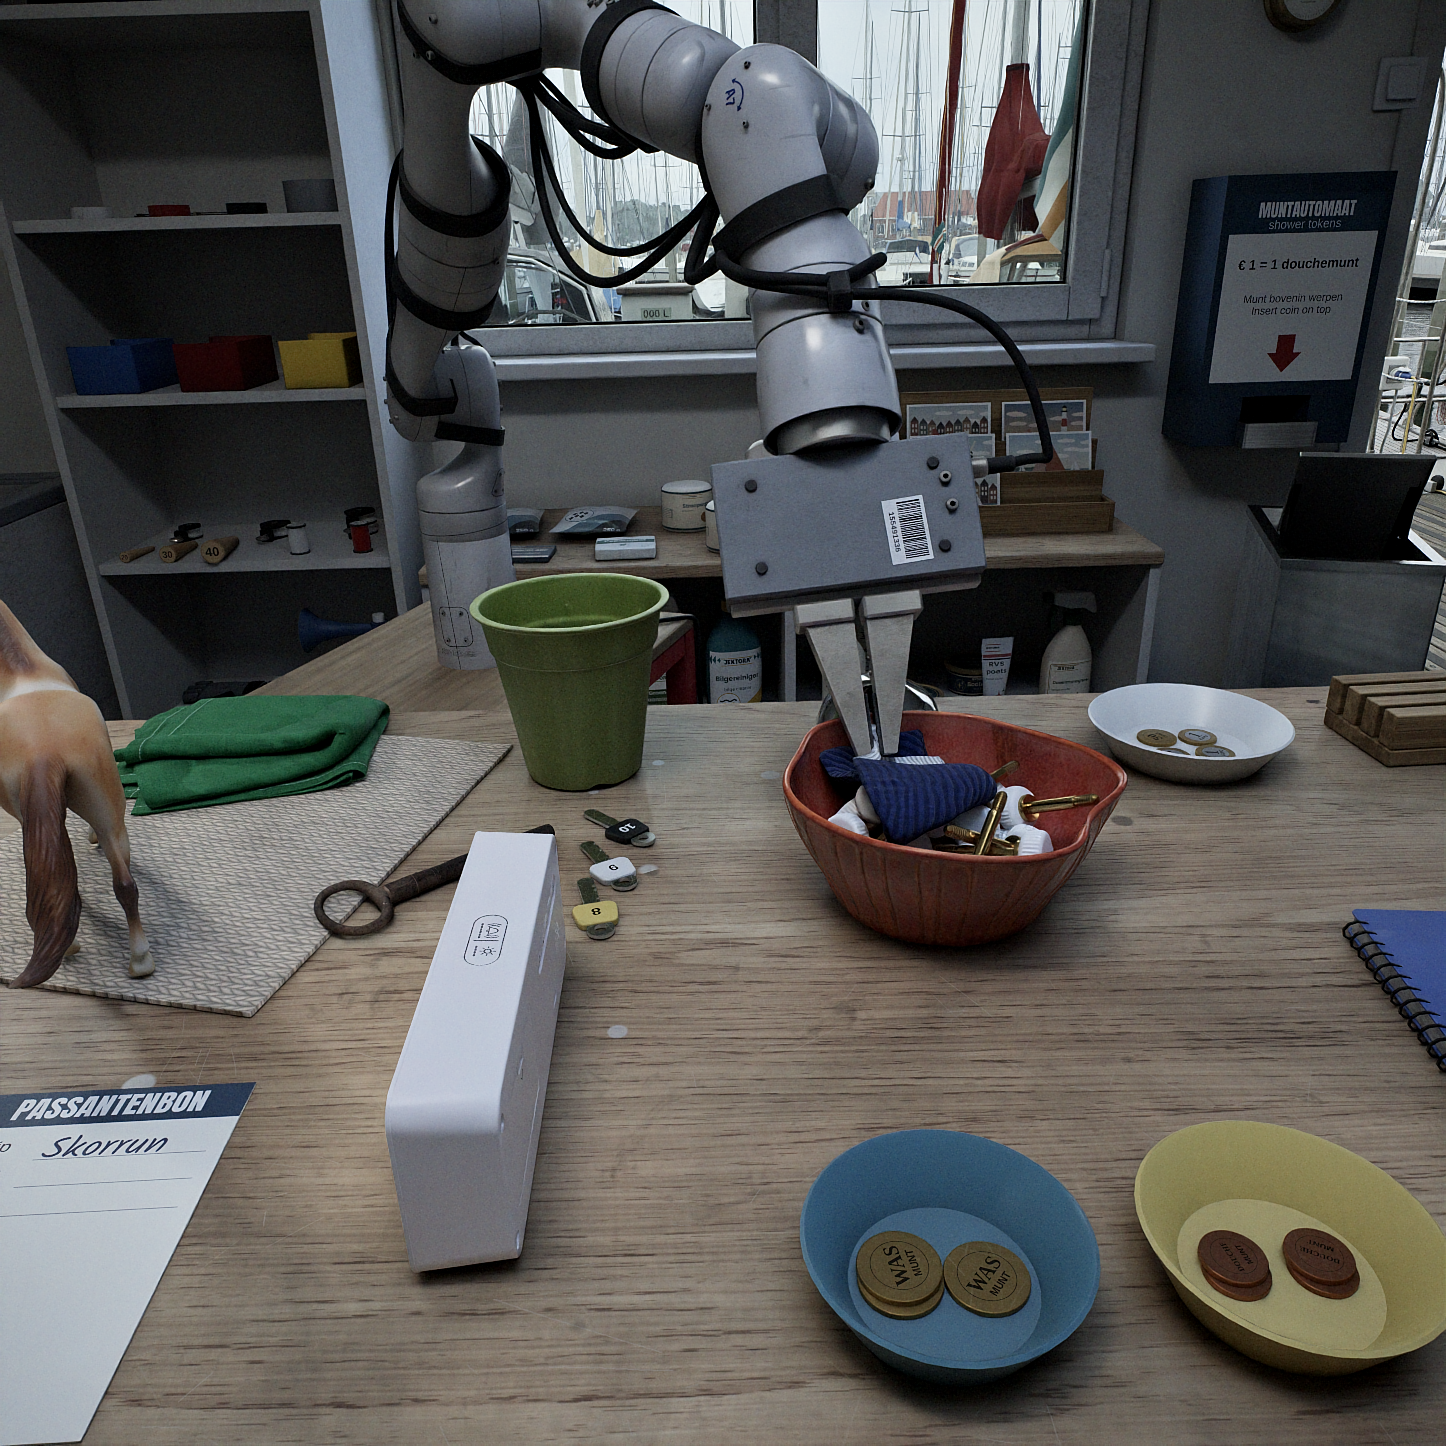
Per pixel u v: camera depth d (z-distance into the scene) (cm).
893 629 58.5
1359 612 171.2
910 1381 32.8
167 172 197.4
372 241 182.6
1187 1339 33.9
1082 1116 42.5
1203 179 195.7
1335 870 58.1
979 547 58.1
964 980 50.4
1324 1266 35.1
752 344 214.8
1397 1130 41.4
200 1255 37.7
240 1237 38.3
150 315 206.6
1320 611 172.6
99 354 181.5
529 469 219.3
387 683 120.0
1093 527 193.2
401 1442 31.6
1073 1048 46.0
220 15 163.9
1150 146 198.1
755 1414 32.1
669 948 53.3
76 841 63.9
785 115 57.4
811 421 57.9
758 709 80.0
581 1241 37.8
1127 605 194.1
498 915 43.2
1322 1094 43.2
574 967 52.1
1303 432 199.6
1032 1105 43.1
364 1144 42.1
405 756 73.4
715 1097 43.9
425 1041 36.3
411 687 118.7
